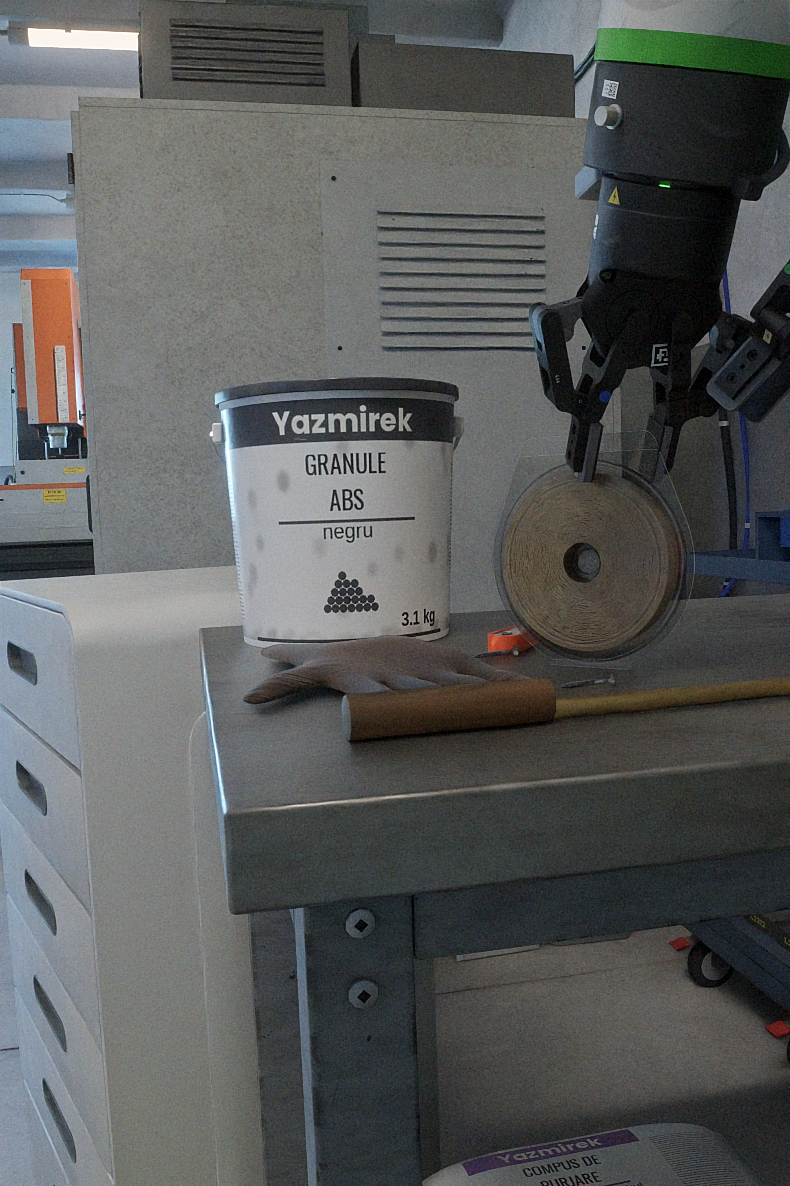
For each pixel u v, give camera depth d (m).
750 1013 1.850
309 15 2.123
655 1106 1.576
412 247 2.195
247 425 0.761
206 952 0.994
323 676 0.587
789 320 0.515
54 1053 1.177
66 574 5.793
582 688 0.574
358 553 0.751
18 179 5.622
